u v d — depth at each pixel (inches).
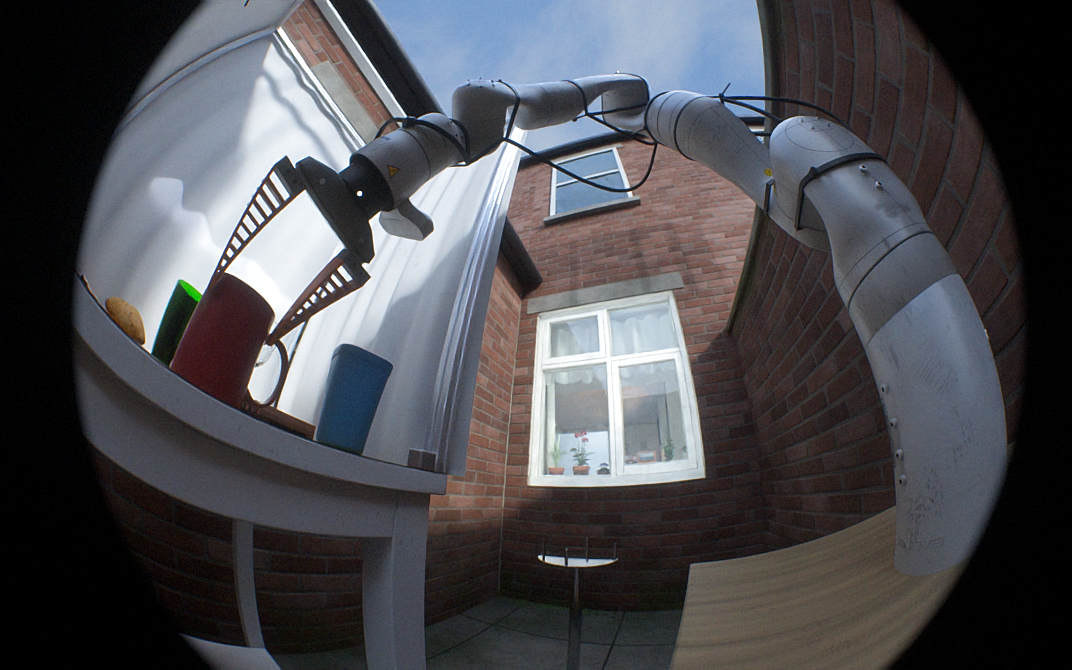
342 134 27.04
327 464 5.24
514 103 10.84
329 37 23.67
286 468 4.37
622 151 135.00
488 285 15.34
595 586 48.83
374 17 26.16
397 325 16.02
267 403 7.02
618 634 32.87
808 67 12.37
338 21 13.41
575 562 25.46
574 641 20.97
